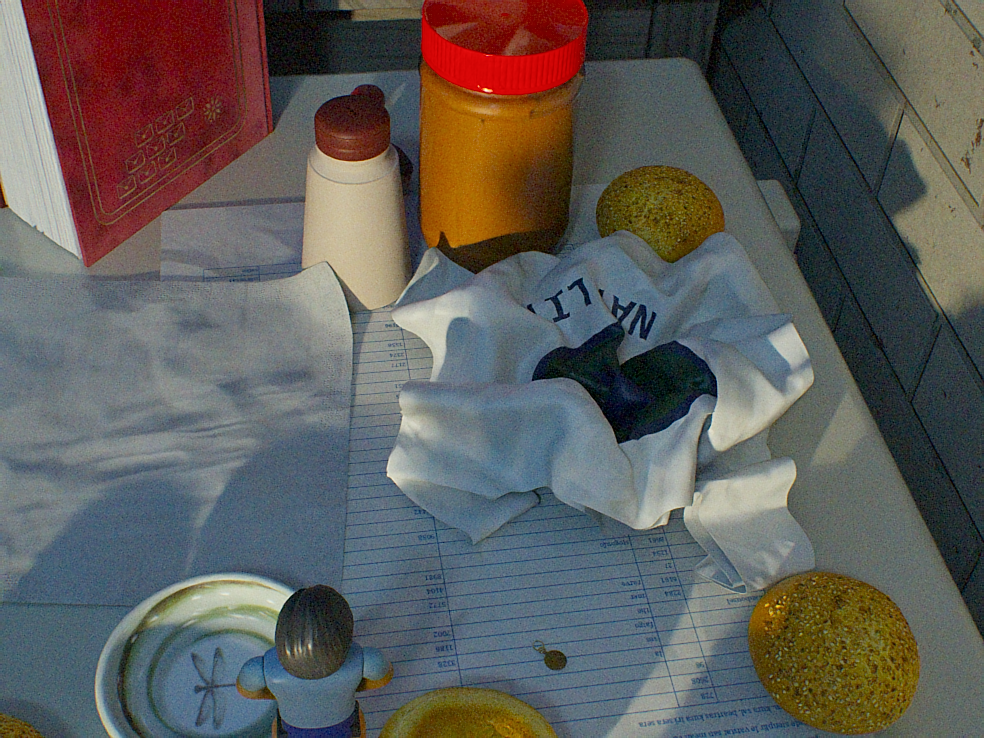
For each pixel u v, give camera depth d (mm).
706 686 571
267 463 645
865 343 895
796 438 678
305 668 411
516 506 623
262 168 815
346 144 660
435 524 625
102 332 705
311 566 603
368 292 717
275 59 984
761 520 628
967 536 779
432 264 712
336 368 692
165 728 533
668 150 850
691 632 590
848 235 908
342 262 704
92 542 607
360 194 677
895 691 544
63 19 652
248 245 761
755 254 781
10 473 632
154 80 726
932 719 567
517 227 712
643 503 613
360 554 611
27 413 660
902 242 830
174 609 565
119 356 692
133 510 621
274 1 920
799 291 760
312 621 408
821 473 662
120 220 749
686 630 590
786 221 838
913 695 552
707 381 643
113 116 710
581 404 604
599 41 1020
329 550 610
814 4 932
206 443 652
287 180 808
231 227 771
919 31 786
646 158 843
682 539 627
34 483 629
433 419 629
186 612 567
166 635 561
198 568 599
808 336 733
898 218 832
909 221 818
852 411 694
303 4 926
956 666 586
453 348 681
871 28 848
